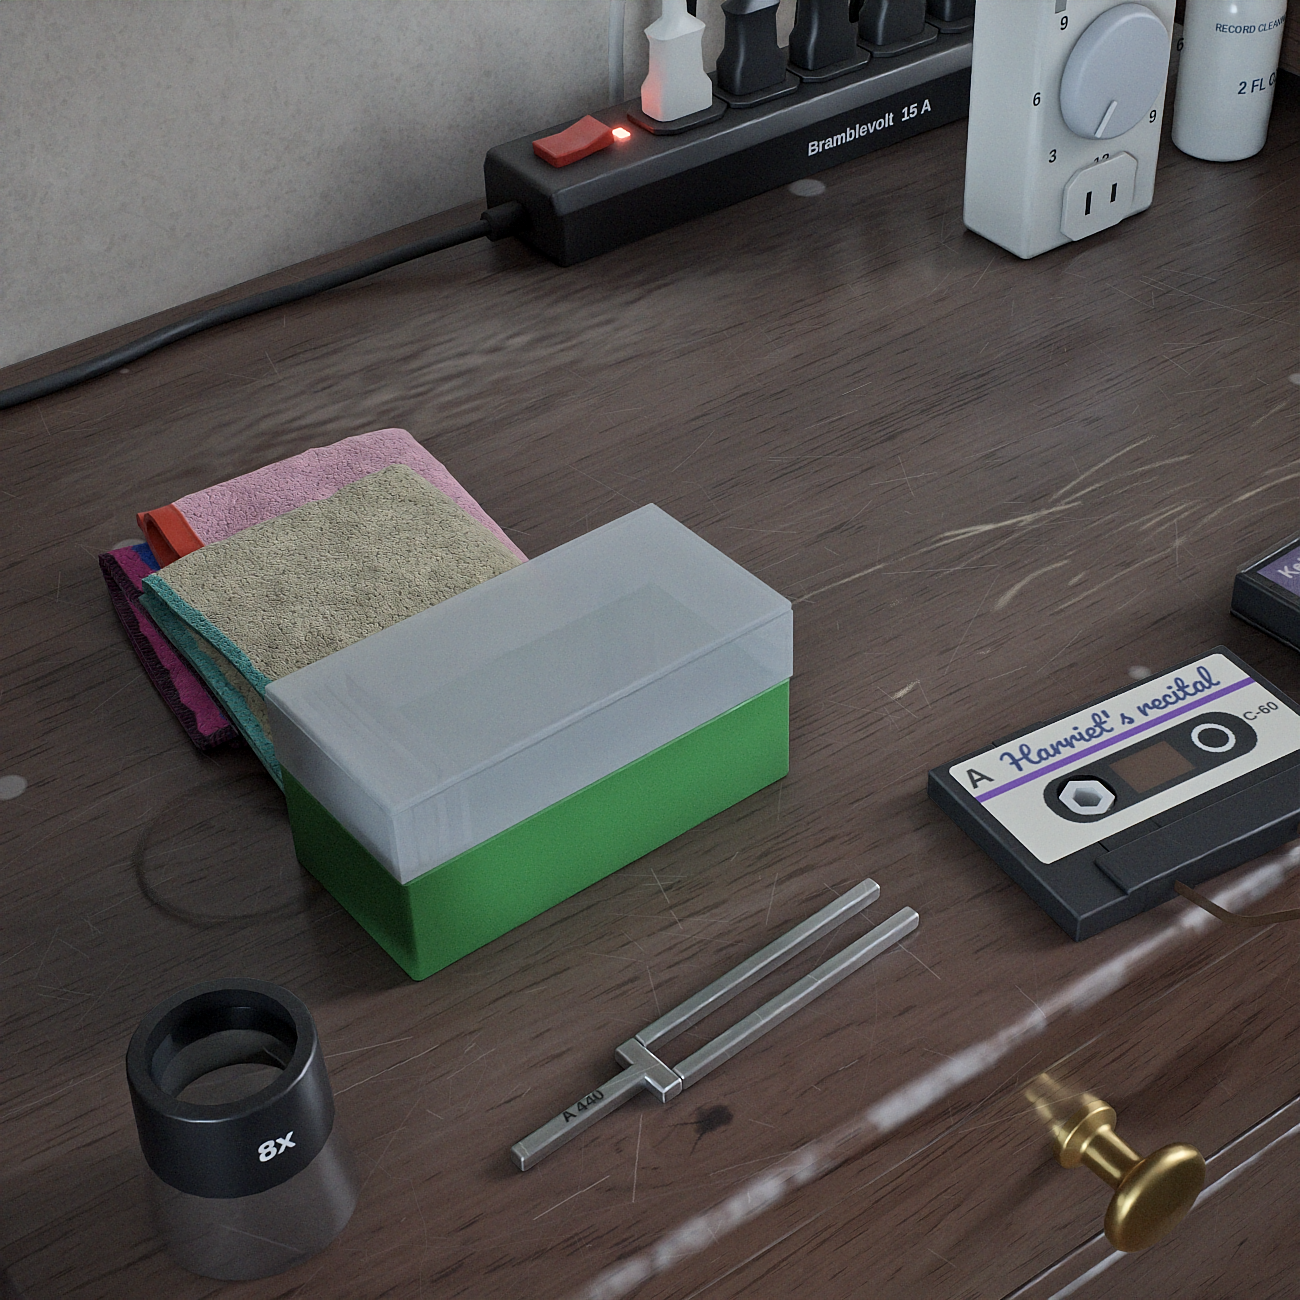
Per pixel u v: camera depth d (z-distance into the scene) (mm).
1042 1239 637
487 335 791
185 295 847
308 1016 482
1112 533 689
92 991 555
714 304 802
